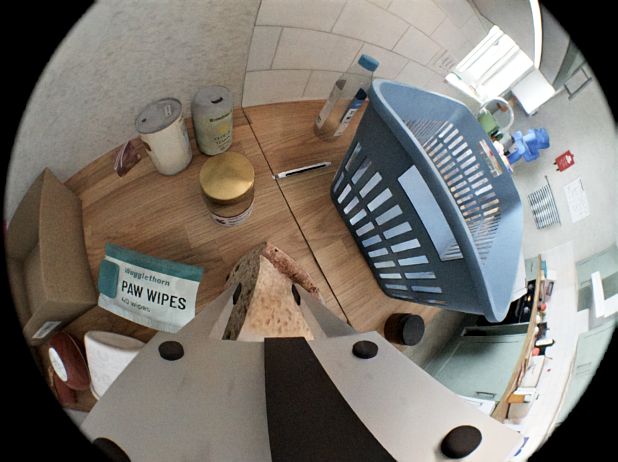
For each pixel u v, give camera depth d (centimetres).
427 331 140.1
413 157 16.1
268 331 12.0
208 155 30.0
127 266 17.7
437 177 15.0
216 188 19.7
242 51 23.8
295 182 34.3
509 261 21.5
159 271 19.9
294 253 30.2
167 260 21.5
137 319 16.9
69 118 8.6
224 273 25.6
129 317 16.4
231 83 29.6
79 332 10.7
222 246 26.6
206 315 7.6
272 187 32.4
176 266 21.7
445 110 34.3
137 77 15.5
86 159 18.2
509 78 65.8
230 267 26.2
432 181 15.5
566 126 53.3
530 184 120.7
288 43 25.5
